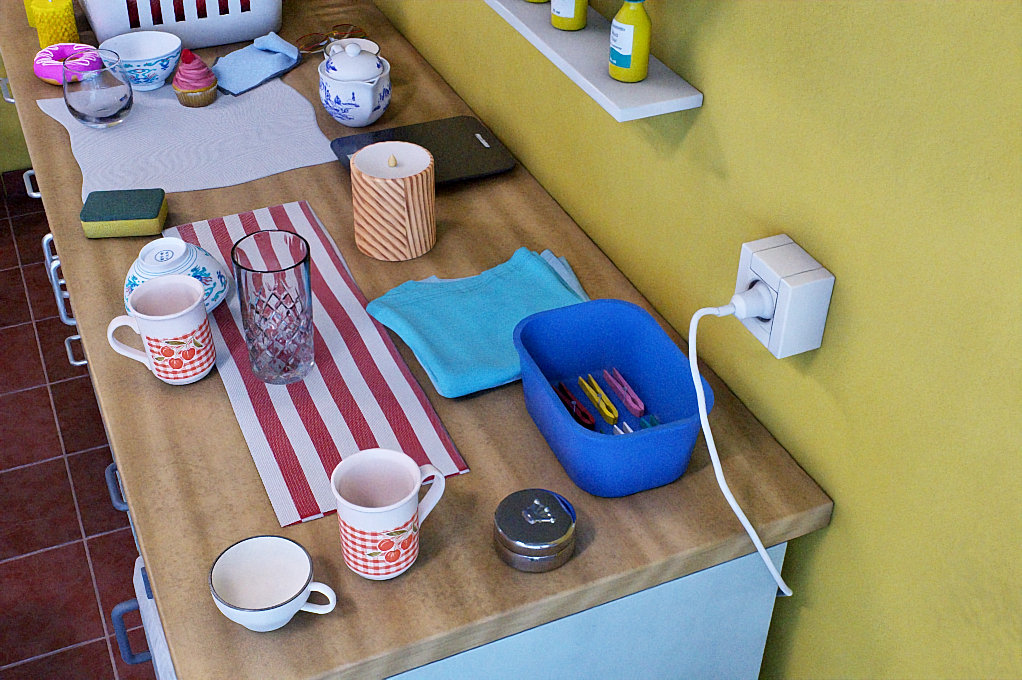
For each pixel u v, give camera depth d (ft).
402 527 3.462
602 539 3.729
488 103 5.829
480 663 3.575
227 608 3.299
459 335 4.446
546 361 4.246
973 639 3.411
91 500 7.980
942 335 3.234
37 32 6.662
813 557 4.087
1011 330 2.997
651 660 3.945
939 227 3.147
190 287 4.240
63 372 9.032
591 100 4.814
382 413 4.165
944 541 3.428
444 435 4.077
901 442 3.503
